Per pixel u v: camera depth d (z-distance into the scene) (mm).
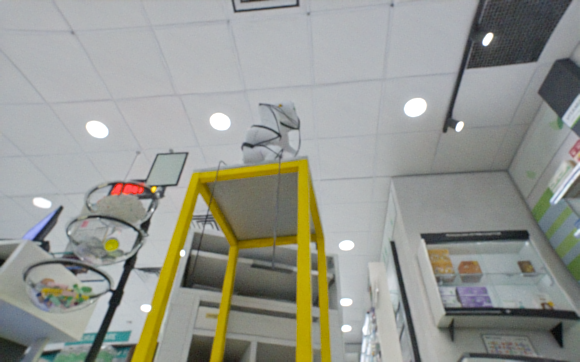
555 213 3099
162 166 2218
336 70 3020
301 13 2682
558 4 2654
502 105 3261
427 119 3383
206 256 1433
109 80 3138
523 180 3552
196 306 1287
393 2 2616
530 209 3477
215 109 3337
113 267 5578
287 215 1328
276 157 1298
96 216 1506
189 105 3311
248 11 2676
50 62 3034
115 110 3372
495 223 3415
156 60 2987
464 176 3863
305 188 1019
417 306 3158
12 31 2872
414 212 3595
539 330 2745
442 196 3702
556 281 2719
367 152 3704
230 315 1304
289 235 1426
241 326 1290
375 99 3226
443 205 3621
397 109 3303
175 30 2799
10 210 4532
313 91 3170
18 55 3010
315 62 2969
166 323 1221
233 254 1413
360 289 6007
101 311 6887
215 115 3379
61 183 4147
